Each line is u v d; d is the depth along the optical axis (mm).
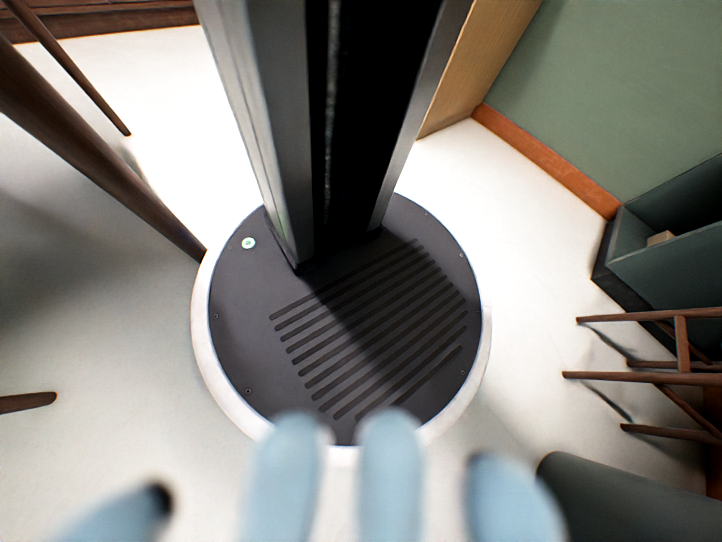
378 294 321
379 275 337
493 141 1141
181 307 494
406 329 306
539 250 815
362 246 354
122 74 842
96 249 511
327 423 241
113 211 564
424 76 140
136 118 738
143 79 850
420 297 332
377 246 359
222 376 240
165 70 905
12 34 795
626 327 731
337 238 339
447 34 121
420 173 874
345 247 348
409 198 425
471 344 315
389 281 336
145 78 855
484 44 716
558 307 707
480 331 327
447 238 397
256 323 274
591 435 534
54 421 360
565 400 565
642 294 687
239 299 283
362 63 192
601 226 994
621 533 298
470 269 376
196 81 904
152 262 525
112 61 873
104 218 550
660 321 505
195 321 260
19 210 514
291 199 176
